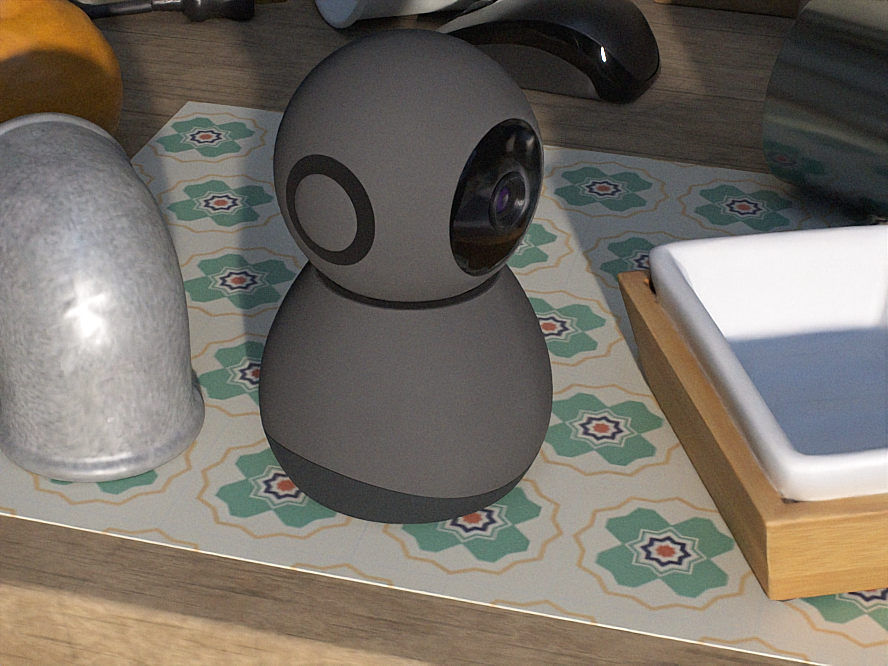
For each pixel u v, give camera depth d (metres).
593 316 0.549
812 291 0.493
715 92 0.716
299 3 0.799
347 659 0.410
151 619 0.420
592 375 0.518
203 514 0.454
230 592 0.427
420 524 0.452
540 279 0.570
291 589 0.429
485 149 0.408
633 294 0.486
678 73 0.734
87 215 0.447
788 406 0.458
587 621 0.419
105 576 0.432
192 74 0.721
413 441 0.431
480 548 0.444
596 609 0.423
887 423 0.457
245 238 0.591
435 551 0.442
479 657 0.408
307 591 0.428
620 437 0.490
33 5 0.596
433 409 0.430
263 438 0.485
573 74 0.701
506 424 0.441
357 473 0.437
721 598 0.428
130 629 0.423
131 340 0.449
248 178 0.632
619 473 0.474
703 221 0.610
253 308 0.549
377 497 0.440
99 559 0.437
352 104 0.406
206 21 0.776
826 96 0.582
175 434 0.474
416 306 0.429
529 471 0.474
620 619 0.420
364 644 0.412
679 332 0.468
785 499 0.404
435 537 0.447
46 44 0.591
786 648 0.412
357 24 0.777
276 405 0.448
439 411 0.430
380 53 0.413
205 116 0.681
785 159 0.605
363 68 0.411
